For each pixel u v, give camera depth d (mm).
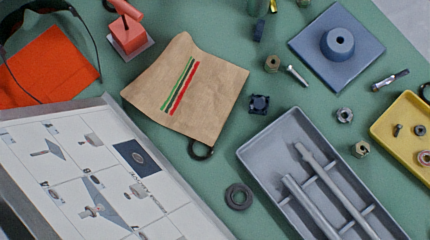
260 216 958
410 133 991
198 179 974
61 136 835
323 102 1009
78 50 1033
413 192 969
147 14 1051
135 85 987
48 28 1044
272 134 991
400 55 1031
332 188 950
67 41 1037
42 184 733
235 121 1000
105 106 982
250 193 963
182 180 957
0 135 747
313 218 935
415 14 1968
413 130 993
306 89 1015
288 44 1030
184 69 1008
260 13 1034
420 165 975
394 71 1023
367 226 933
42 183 734
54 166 775
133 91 980
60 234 690
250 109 999
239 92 1013
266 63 1000
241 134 994
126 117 984
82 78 1019
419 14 1968
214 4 1057
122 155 907
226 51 1033
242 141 991
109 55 1031
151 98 977
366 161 982
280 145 986
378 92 1013
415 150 984
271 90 1014
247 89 1015
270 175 973
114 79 1019
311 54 1023
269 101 1009
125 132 964
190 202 941
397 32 1043
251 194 962
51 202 720
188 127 986
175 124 991
